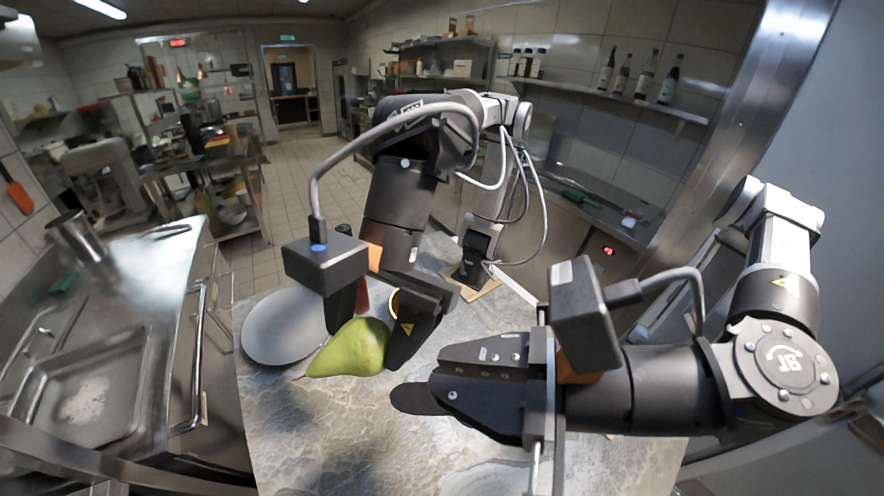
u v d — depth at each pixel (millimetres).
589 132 1528
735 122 380
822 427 262
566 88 1349
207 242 778
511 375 164
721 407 82
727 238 226
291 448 306
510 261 1672
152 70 1604
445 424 366
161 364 347
